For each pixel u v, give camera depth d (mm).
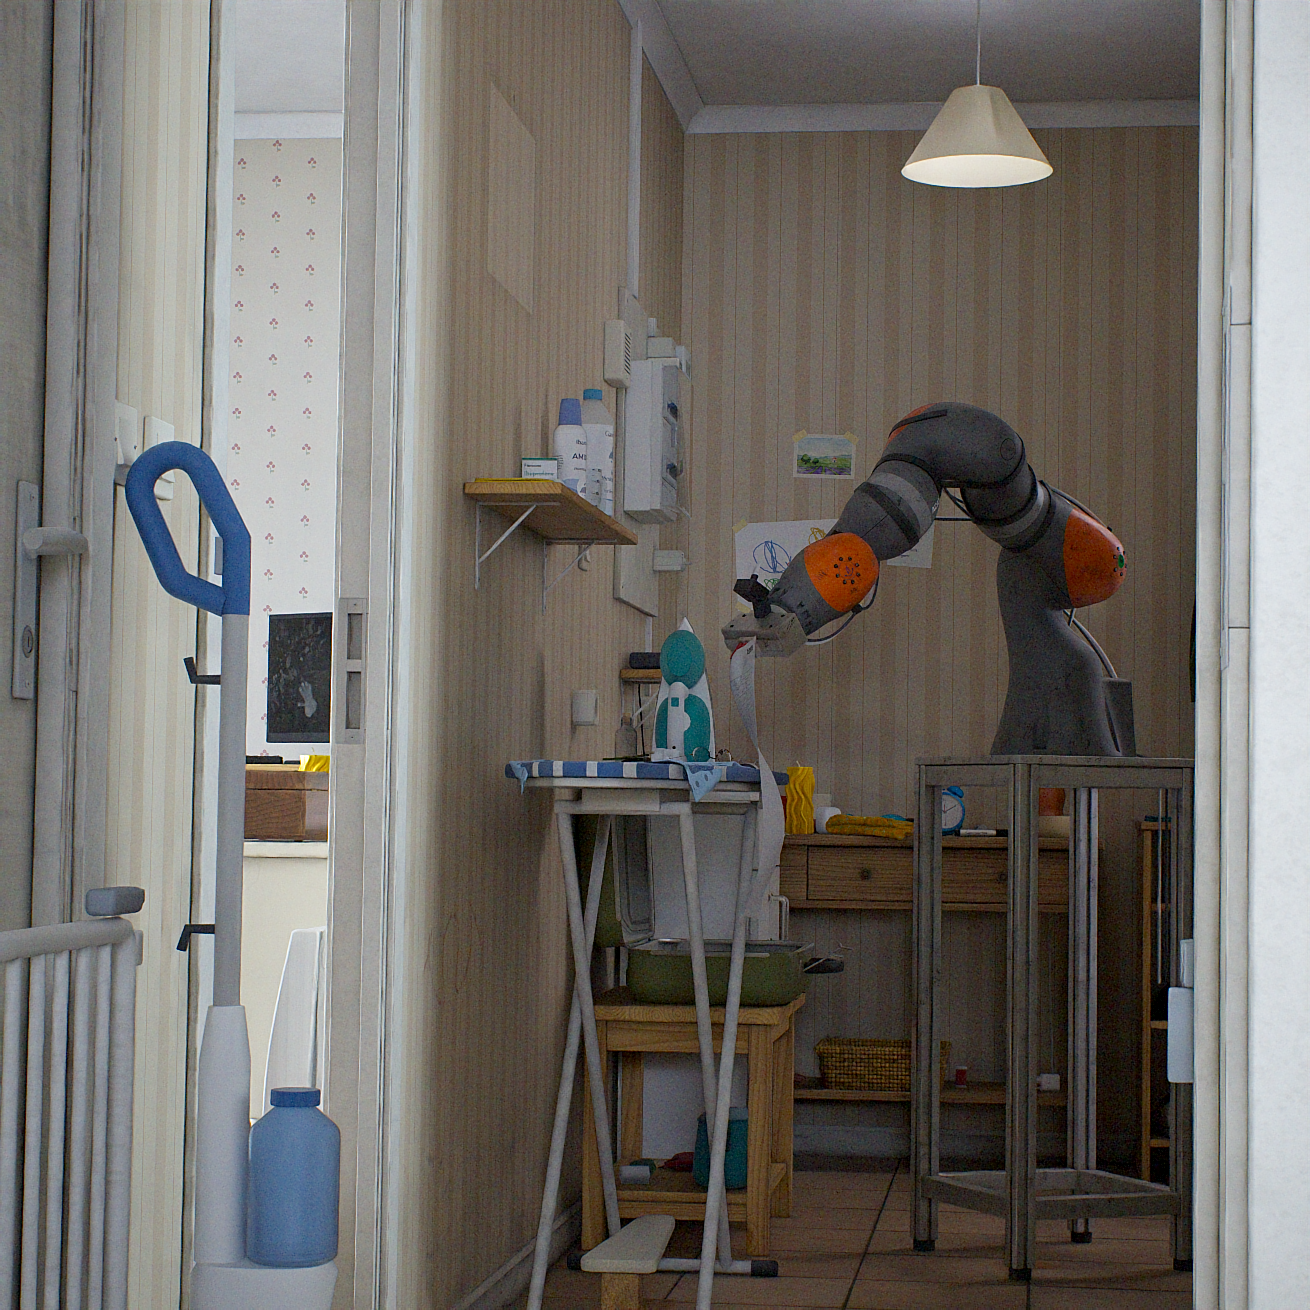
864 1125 6952
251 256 7251
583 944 4692
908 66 6677
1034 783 5205
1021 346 7002
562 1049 5399
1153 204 6981
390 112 3949
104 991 2412
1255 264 1496
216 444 3044
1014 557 5432
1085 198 7002
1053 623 5437
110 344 2694
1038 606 5432
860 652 7012
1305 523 1486
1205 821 1538
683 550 7078
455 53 4333
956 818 6662
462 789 4431
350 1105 3897
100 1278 2402
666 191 6800
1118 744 5423
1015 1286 5091
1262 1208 1471
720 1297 4926
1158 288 6969
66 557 2624
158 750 2892
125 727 2787
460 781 4415
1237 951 1489
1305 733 1480
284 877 4809
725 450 7078
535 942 5095
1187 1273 5268
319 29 6437
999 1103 6528
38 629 2628
